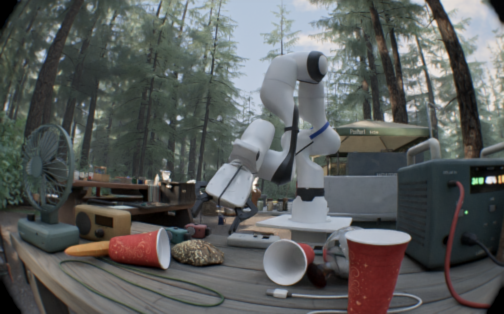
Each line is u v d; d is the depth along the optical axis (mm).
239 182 561
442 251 319
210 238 683
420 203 395
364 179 1406
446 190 335
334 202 1437
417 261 402
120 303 230
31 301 784
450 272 295
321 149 919
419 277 316
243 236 627
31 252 280
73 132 21651
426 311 199
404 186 495
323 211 880
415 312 206
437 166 347
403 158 1378
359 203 1392
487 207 297
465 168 327
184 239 574
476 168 318
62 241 352
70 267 293
